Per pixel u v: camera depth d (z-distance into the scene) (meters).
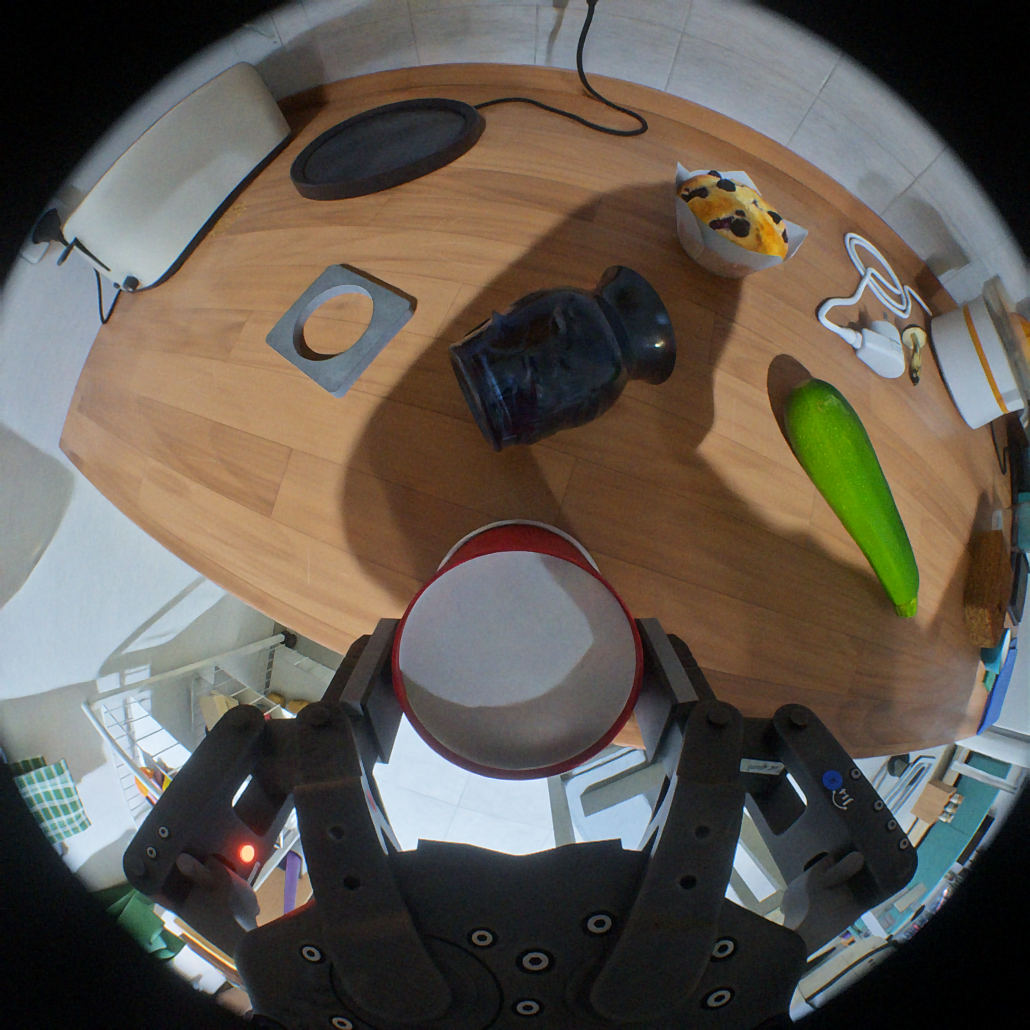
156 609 0.495
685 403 0.207
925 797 0.923
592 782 0.841
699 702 0.076
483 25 0.127
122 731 0.353
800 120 0.138
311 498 0.202
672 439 0.206
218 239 0.218
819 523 0.203
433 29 0.128
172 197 0.137
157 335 0.211
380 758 0.078
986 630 0.161
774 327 0.212
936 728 0.190
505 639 0.093
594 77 0.198
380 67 0.192
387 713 0.084
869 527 0.169
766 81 0.107
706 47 0.096
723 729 0.062
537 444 0.205
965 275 0.131
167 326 0.211
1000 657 0.142
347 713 0.068
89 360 0.211
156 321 0.212
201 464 0.203
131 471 0.202
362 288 0.201
